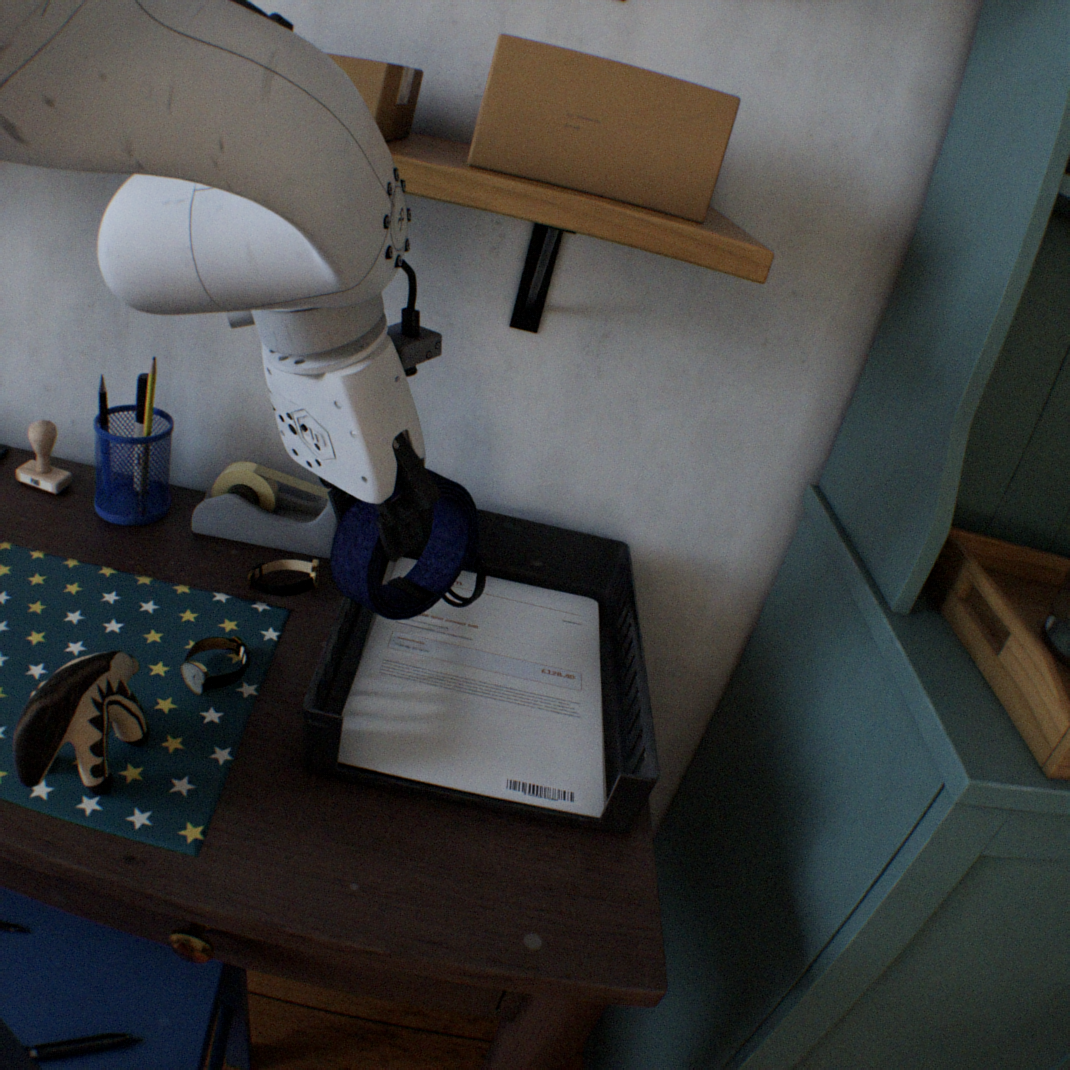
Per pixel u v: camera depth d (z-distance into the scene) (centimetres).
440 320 82.2
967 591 66.5
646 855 60.5
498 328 82.5
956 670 60.6
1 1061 20.5
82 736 49.4
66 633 64.3
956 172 66.9
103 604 68.8
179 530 81.7
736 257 54.5
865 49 67.9
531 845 58.9
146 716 59.5
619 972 50.9
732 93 70.9
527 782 63.2
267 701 64.7
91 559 73.7
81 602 68.1
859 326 81.2
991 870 56.3
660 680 102.7
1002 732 54.5
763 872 77.3
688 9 67.2
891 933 58.5
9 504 77.2
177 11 22.3
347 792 58.9
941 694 57.1
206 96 23.3
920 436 67.3
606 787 65.4
